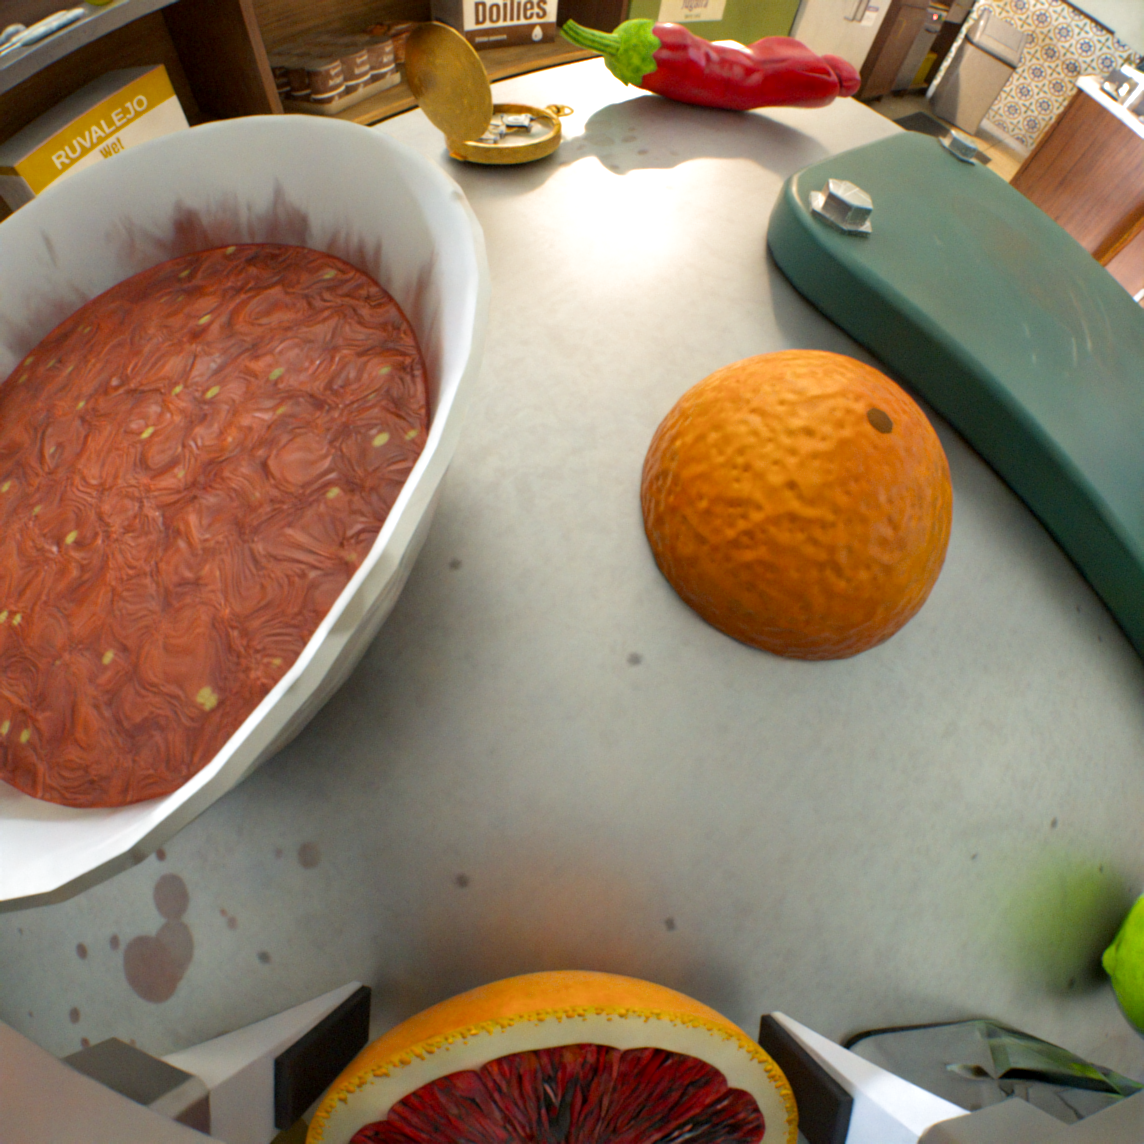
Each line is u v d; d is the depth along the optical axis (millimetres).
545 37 932
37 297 74
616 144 156
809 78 149
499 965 82
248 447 76
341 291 87
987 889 90
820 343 131
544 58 910
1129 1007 65
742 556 88
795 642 95
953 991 83
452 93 115
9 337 73
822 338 131
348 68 722
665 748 96
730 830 92
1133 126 785
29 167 435
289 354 82
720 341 127
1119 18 1224
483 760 93
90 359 80
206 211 82
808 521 80
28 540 68
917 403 128
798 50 145
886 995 83
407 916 84
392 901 84
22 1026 62
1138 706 107
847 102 204
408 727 94
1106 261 1145
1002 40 1588
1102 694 107
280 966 78
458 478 109
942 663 106
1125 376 121
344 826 87
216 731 63
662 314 128
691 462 92
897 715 101
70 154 484
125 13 324
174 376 79
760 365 90
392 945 82
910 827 94
